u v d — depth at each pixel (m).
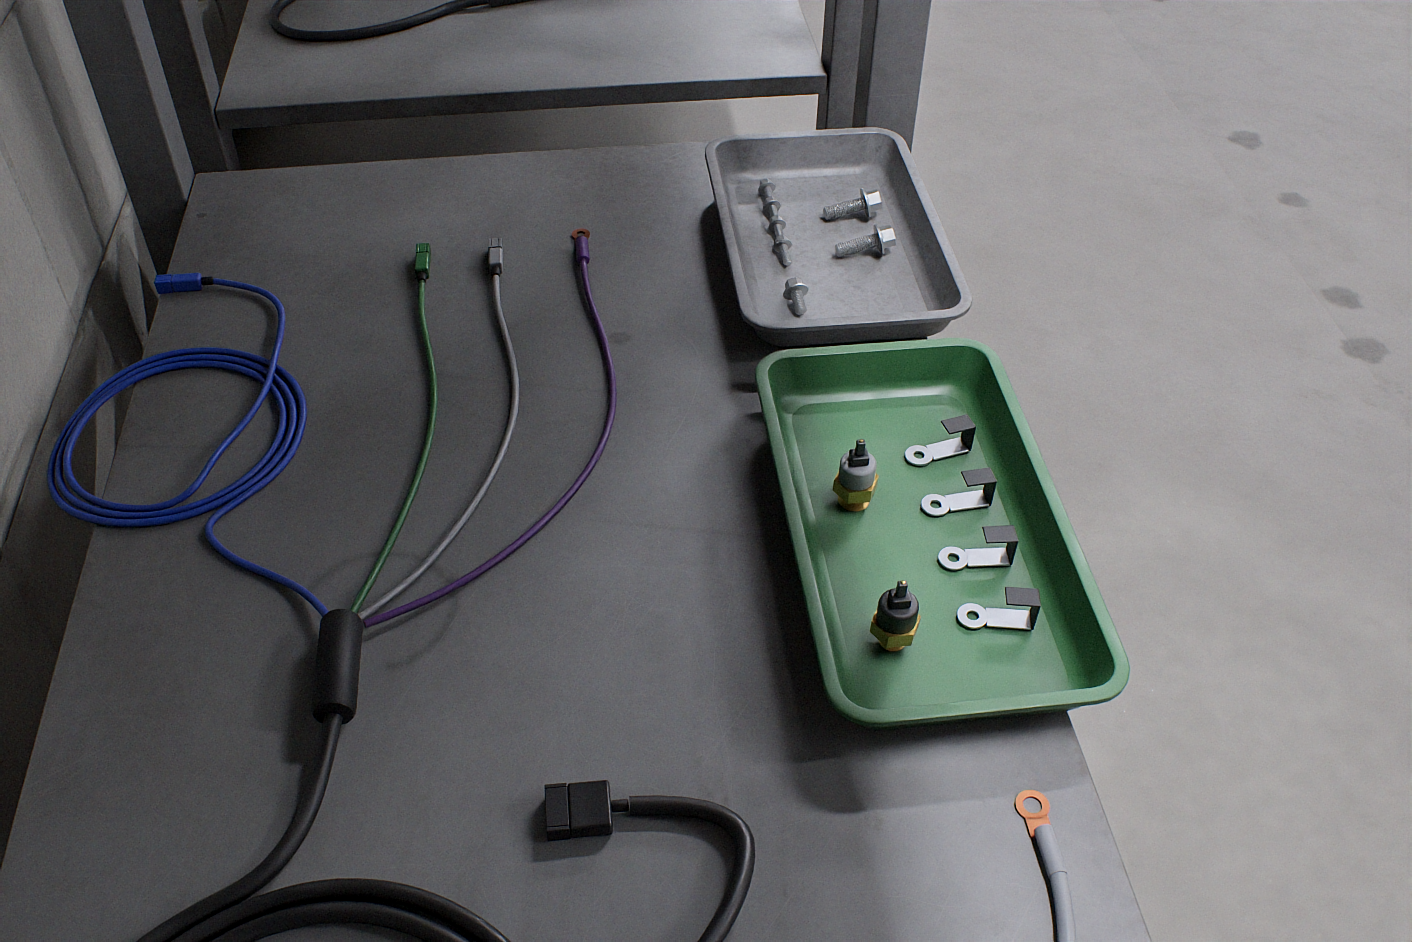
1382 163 1.372
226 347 0.832
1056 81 1.488
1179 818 0.819
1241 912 0.773
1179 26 1.591
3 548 0.778
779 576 0.699
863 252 0.904
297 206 0.946
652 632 0.672
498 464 0.753
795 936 0.556
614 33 1.138
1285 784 0.836
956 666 0.655
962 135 1.401
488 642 0.667
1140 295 1.203
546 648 0.664
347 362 0.822
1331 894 0.781
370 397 0.799
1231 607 0.941
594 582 0.696
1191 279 1.221
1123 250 1.253
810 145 0.966
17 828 0.588
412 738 0.625
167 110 0.921
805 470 0.753
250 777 0.609
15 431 0.805
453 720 0.633
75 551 0.886
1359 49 1.557
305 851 0.582
